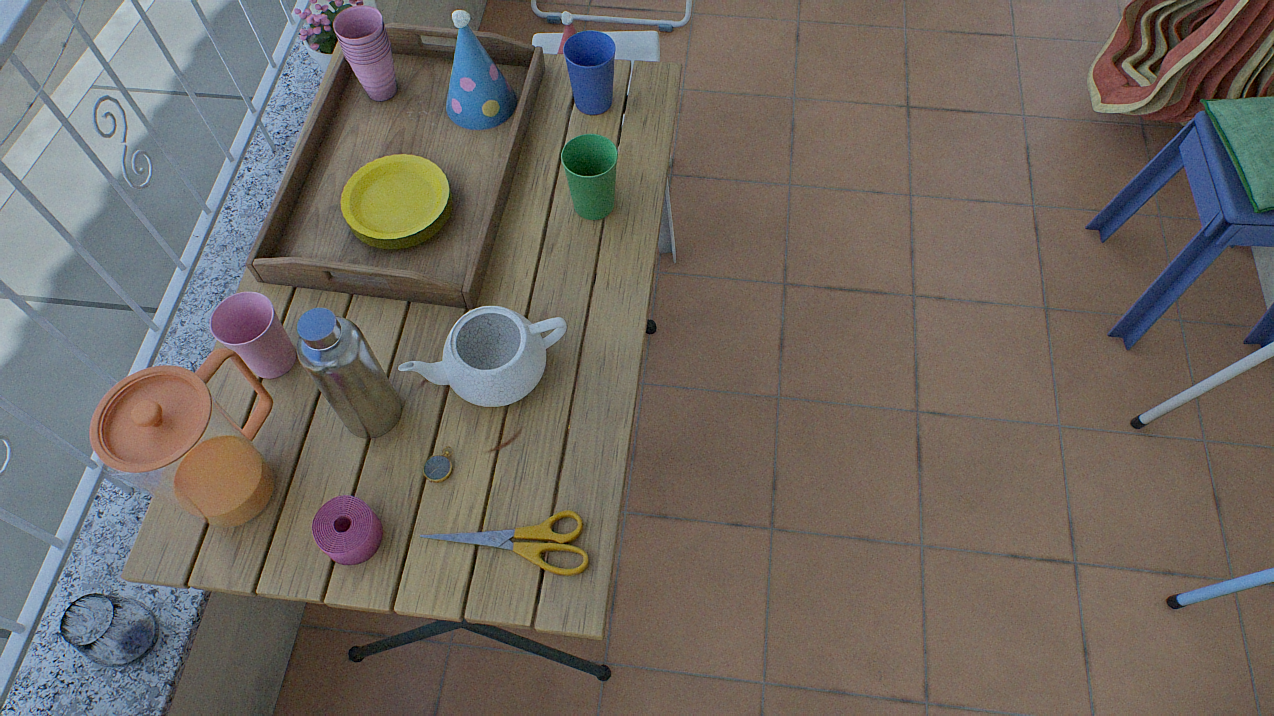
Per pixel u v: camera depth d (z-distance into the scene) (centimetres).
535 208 128.4
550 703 165.5
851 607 173.2
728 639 170.6
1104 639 169.6
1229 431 189.9
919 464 187.4
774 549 179.0
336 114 136.7
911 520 181.5
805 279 210.4
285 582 102.6
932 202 221.0
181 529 105.9
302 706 166.0
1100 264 211.2
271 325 107.7
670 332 204.0
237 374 115.9
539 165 132.3
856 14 254.1
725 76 243.0
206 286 154.7
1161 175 192.5
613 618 172.9
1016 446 189.0
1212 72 202.3
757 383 197.3
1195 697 164.3
